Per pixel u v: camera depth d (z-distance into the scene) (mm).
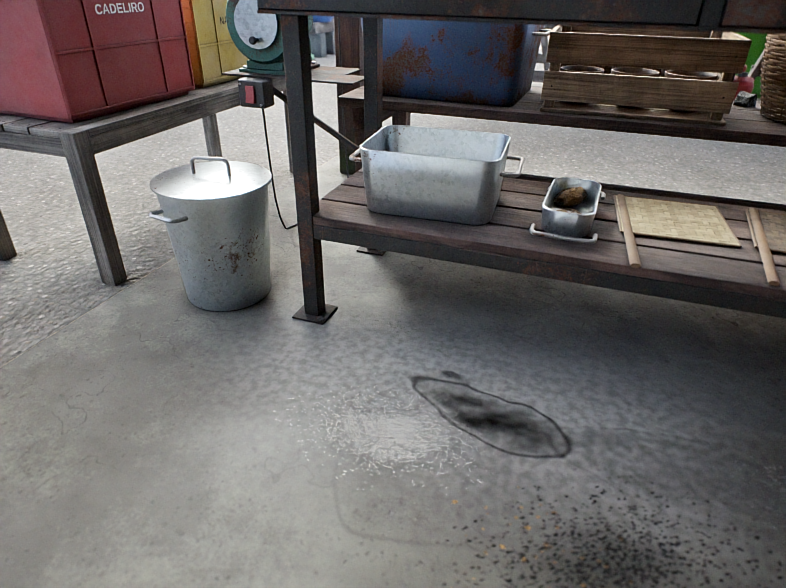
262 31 1252
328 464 841
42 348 1087
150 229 1592
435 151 1183
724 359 1085
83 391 978
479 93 1406
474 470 834
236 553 710
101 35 1206
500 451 868
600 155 2311
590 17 754
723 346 1124
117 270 1302
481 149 1153
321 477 819
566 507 778
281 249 1489
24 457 845
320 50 4803
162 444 872
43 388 984
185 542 723
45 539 724
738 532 747
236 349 1093
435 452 865
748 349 1116
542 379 1024
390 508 773
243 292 1204
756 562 709
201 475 819
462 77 1401
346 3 854
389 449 869
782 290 847
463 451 867
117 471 823
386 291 1300
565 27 1519
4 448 860
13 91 1203
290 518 757
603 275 930
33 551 709
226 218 1095
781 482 822
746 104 1432
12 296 1258
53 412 931
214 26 1559
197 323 1171
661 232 1015
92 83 1208
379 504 779
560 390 998
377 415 934
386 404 959
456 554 713
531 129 2686
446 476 824
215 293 1185
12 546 715
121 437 883
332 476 821
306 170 1029
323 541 727
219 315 1200
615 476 828
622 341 1134
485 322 1190
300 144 1008
